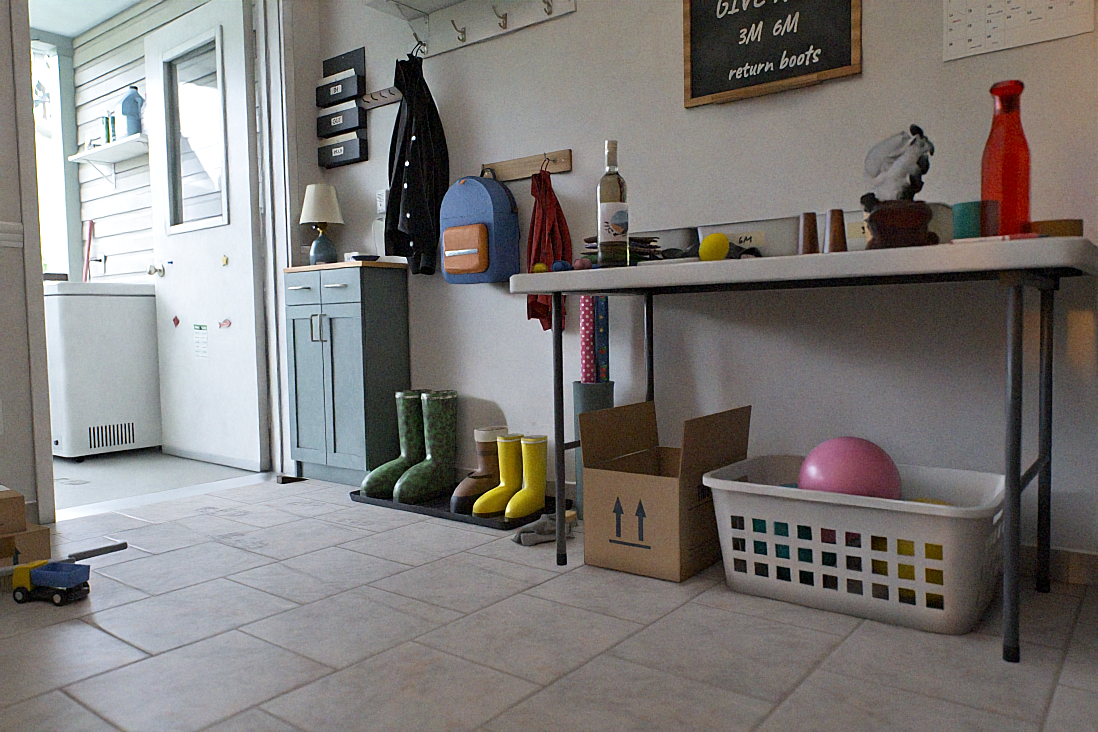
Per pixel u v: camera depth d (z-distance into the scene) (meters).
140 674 1.448
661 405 2.476
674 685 1.361
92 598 1.865
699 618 1.664
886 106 2.025
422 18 3.025
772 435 2.259
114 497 2.988
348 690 1.367
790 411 2.223
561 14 2.613
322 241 3.235
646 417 2.301
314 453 3.188
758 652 1.489
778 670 1.411
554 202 2.597
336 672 1.443
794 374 2.210
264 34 3.295
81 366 3.735
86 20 4.597
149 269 3.852
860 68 2.046
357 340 2.985
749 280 1.618
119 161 4.554
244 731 1.236
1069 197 1.798
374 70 3.207
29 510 2.566
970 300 1.932
